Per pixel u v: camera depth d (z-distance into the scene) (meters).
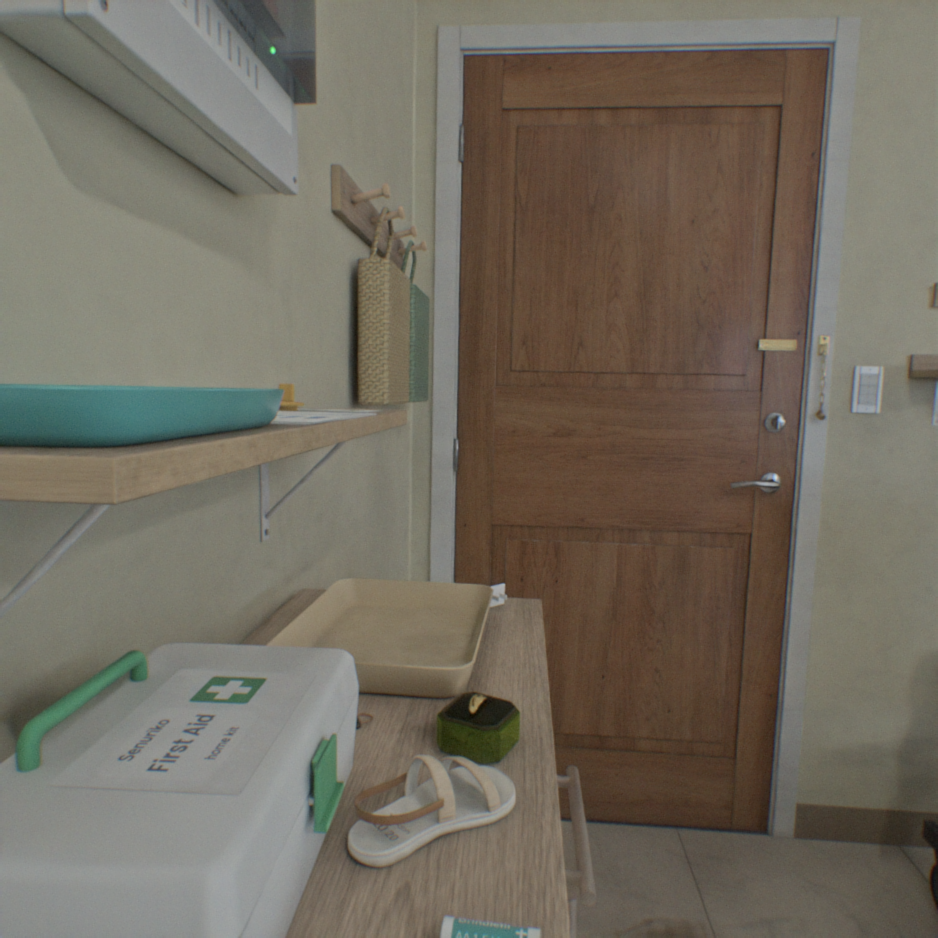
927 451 1.736
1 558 0.400
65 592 0.458
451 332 1.789
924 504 1.752
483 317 1.792
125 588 0.527
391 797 0.457
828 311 1.705
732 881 1.705
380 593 0.852
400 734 0.541
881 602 1.790
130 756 0.334
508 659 0.696
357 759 0.503
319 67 0.968
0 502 0.398
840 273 1.693
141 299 0.537
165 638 0.590
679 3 1.662
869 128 1.660
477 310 1.791
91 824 0.282
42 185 0.424
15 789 0.305
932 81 1.636
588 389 1.791
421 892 0.371
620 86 1.698
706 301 1.742
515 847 0.410
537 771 0.492
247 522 0.760
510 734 0.517
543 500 1.835
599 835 1.872
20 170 0.406
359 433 0.609
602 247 1.748
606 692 1.885
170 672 0.433
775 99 1.672
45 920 0.256
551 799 0.459
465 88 1.729
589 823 1.923
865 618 1.798
